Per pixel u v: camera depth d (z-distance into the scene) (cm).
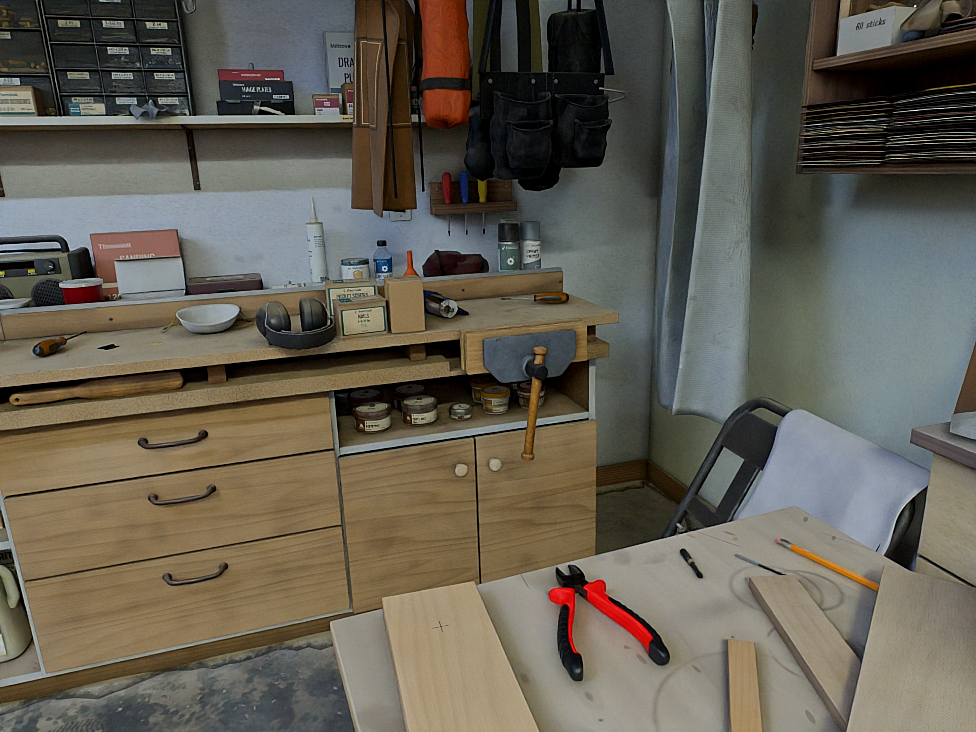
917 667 53.9
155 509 162.6
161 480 161.3
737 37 139.2
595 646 60.9
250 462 167.3
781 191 193.6
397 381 167.0
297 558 177.0
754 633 62.0
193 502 165.0
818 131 146.4
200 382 158.7
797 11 180.7
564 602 64.4
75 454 154.0
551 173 185.0
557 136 165.9
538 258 211.8
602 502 265.7
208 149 203.8
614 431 274.1
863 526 105.6
